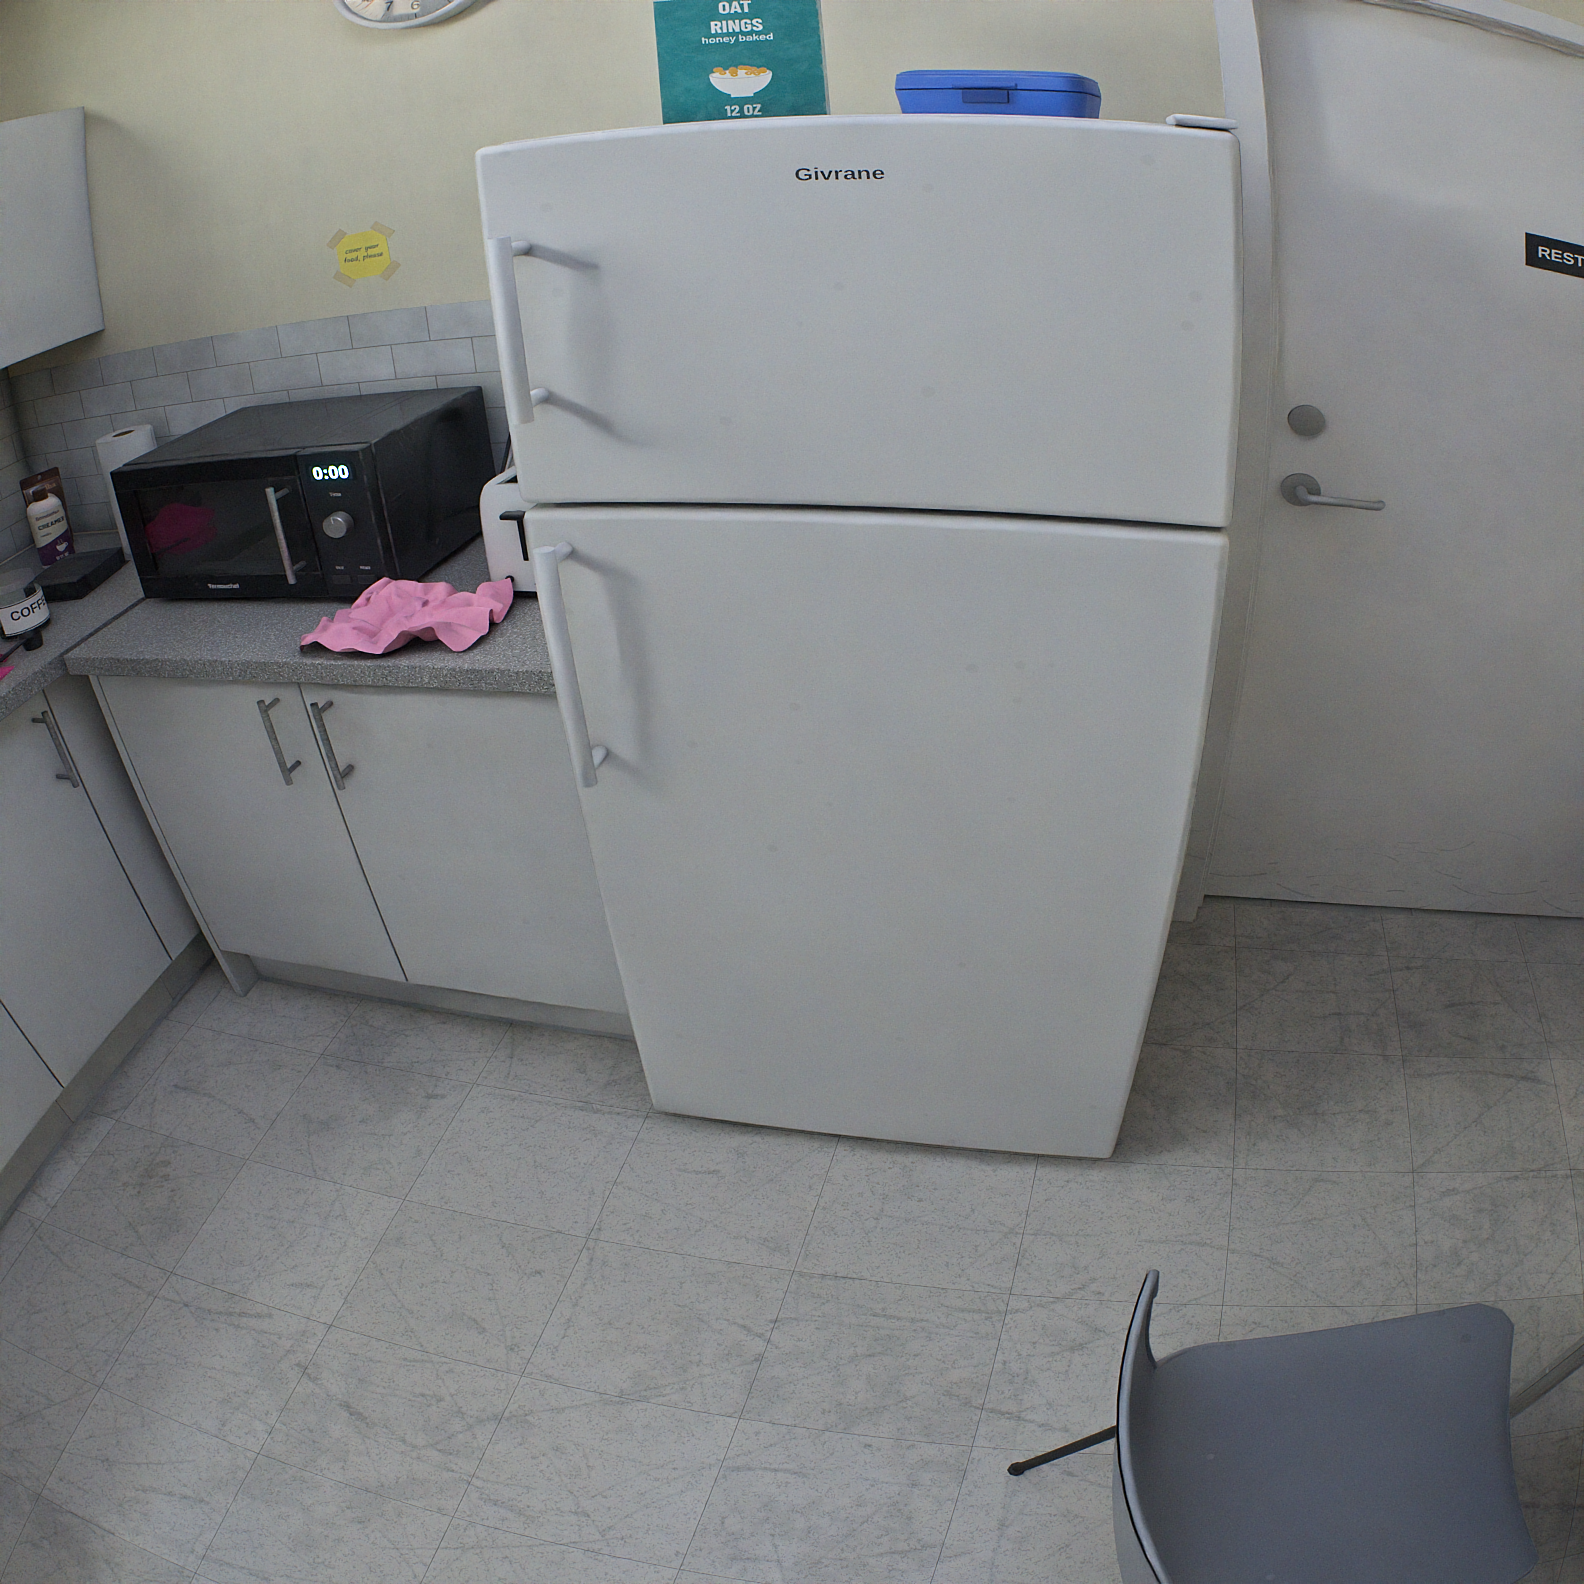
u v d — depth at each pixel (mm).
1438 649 1957
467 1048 2153
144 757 1892
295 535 1735
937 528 1208
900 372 1107
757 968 1671
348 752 1773
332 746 1772
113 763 1964
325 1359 1530
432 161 1682
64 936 1859
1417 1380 982
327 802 1852
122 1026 2098
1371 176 1451
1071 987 1573
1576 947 2168
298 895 2020
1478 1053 1953
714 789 1485
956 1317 1600
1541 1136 1750
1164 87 1386
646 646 1374
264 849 1964
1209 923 2354
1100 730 1317
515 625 1678
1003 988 1599
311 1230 1764
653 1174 1881
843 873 1527
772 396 1151
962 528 1202
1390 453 1757
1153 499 1134
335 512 1689
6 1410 1327
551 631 1314
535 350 1164
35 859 1782
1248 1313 1542
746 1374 1527
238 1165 1885
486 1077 2086
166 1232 1736
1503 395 1629
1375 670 2016
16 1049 1728
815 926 1596
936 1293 1643
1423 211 1464
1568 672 1909
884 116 940
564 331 1144
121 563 2095
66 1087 1927
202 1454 1331
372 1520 1262
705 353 1133
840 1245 1737
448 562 1920
